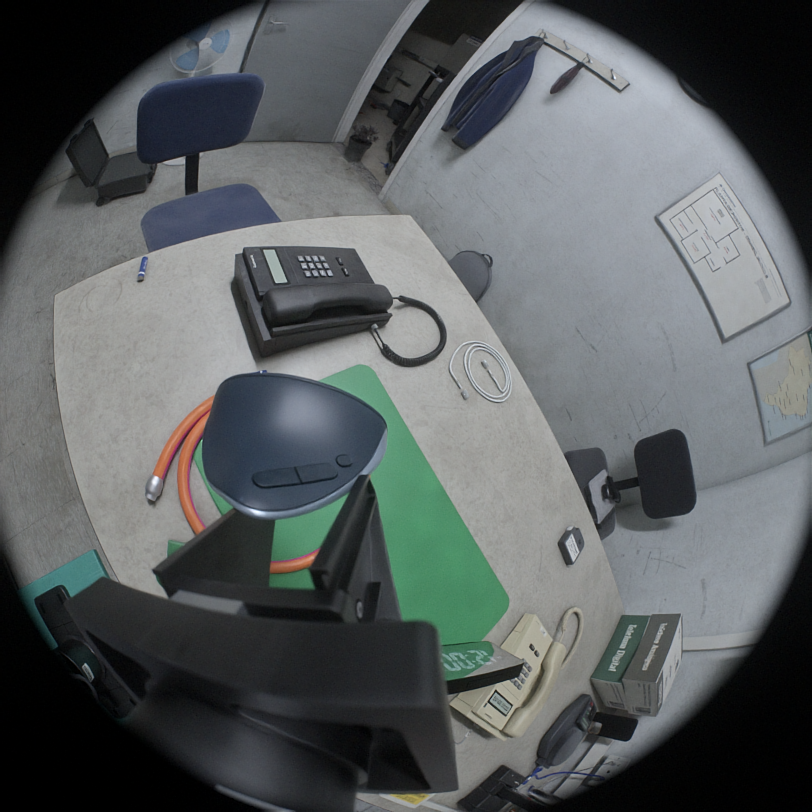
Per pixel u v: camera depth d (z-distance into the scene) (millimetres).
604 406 1313
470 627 356
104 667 119
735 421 758
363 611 84
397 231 579
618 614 537
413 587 345
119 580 185
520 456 518
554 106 777
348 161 1875
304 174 1587
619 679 360
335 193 1644
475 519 427
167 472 259
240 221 725
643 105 488
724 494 801
